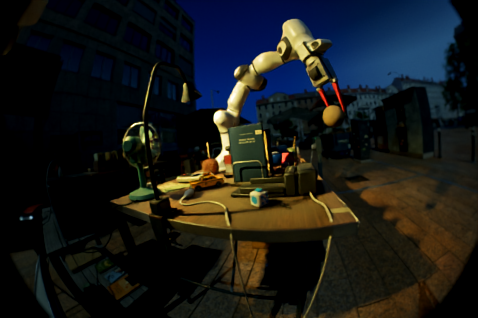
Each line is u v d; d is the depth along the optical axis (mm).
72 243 230
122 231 468
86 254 514
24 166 1414
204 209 332
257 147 502
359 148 3267
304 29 379
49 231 212
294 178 340
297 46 416
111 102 5831
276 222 239
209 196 429
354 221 178
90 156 4628
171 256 502
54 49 2072
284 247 1000
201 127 6520
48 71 915
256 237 224
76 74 3622
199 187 496
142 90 7954
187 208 342
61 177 292
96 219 388
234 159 528
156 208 283
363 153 3181
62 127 3268
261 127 494
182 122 6103
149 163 294
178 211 324
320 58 383
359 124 3186
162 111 10019
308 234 198
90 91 4546
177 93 11705
